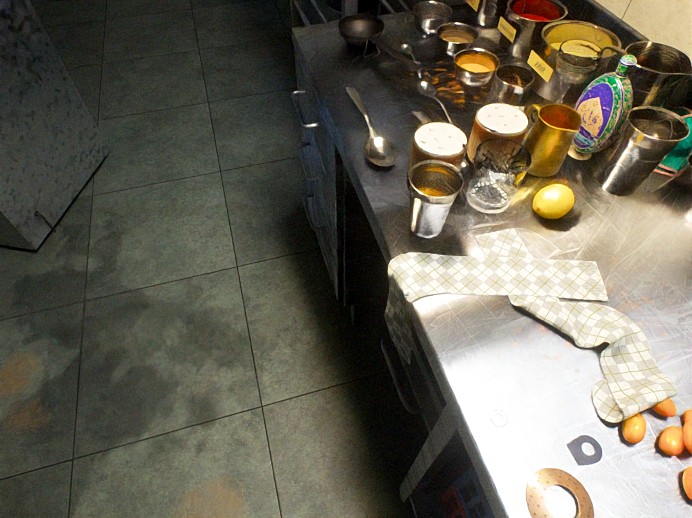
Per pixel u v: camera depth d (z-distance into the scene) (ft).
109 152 6.962
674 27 2.761
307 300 5.330
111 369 4.810
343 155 2.804
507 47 3.389
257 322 5.152
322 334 5.058
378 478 4.160
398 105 3.024
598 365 1.897
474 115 2.955
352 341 5.005
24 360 4.874
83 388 4.684
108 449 4.318
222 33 9.218
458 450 3.892
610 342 1.864
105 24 9.459
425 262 2.218
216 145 7.060
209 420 4.482
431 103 3.037
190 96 7.867
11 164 5.149
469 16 3.724
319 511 3.998
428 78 3.222
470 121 2.916
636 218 2.402
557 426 1.745
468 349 1.943
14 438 4.381
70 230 5.999
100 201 6.324
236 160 6.844
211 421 4.477
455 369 1.888
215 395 4.636
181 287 5.444
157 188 6.479
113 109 7.639
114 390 4.670
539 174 2.572
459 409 1.790
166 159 6.861
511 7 3.384
